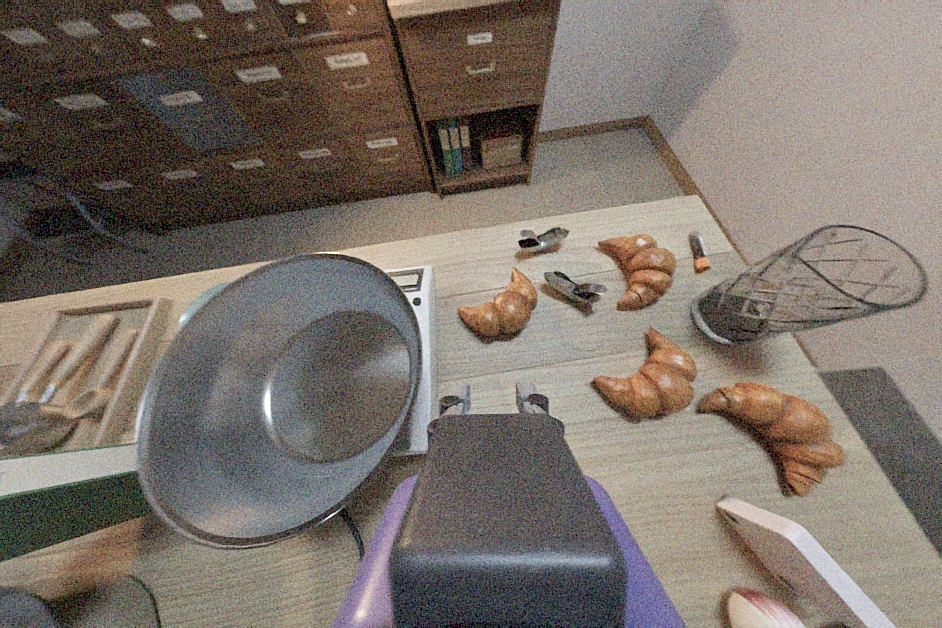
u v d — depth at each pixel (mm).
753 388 284
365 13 886
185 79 974
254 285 248
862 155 846
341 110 1147
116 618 234
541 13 902
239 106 1078
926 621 235
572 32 1260
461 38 932
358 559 276
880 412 865
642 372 307
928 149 727
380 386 273
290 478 226
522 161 1567
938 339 759
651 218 429
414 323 214
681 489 283
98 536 298
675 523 272
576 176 1638
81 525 233
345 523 289
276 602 266
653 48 1370
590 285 337
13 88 925
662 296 373
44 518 188
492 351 356
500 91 1110
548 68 1057
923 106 725
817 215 976
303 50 949
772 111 1062
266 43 914
